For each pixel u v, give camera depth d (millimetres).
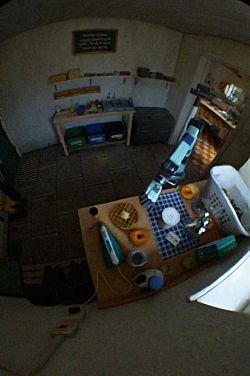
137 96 2030
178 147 622
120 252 652
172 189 960
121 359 120
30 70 991
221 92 3612
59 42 793
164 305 369
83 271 949
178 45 1114
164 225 733
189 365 61
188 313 248
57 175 2026
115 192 1952
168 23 639
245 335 60
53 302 584
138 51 1230
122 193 1949
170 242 728
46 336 201
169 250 726
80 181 1999
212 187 782
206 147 2851
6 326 178
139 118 2024
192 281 507
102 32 832
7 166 1667
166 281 631
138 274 591
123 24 750
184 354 95
